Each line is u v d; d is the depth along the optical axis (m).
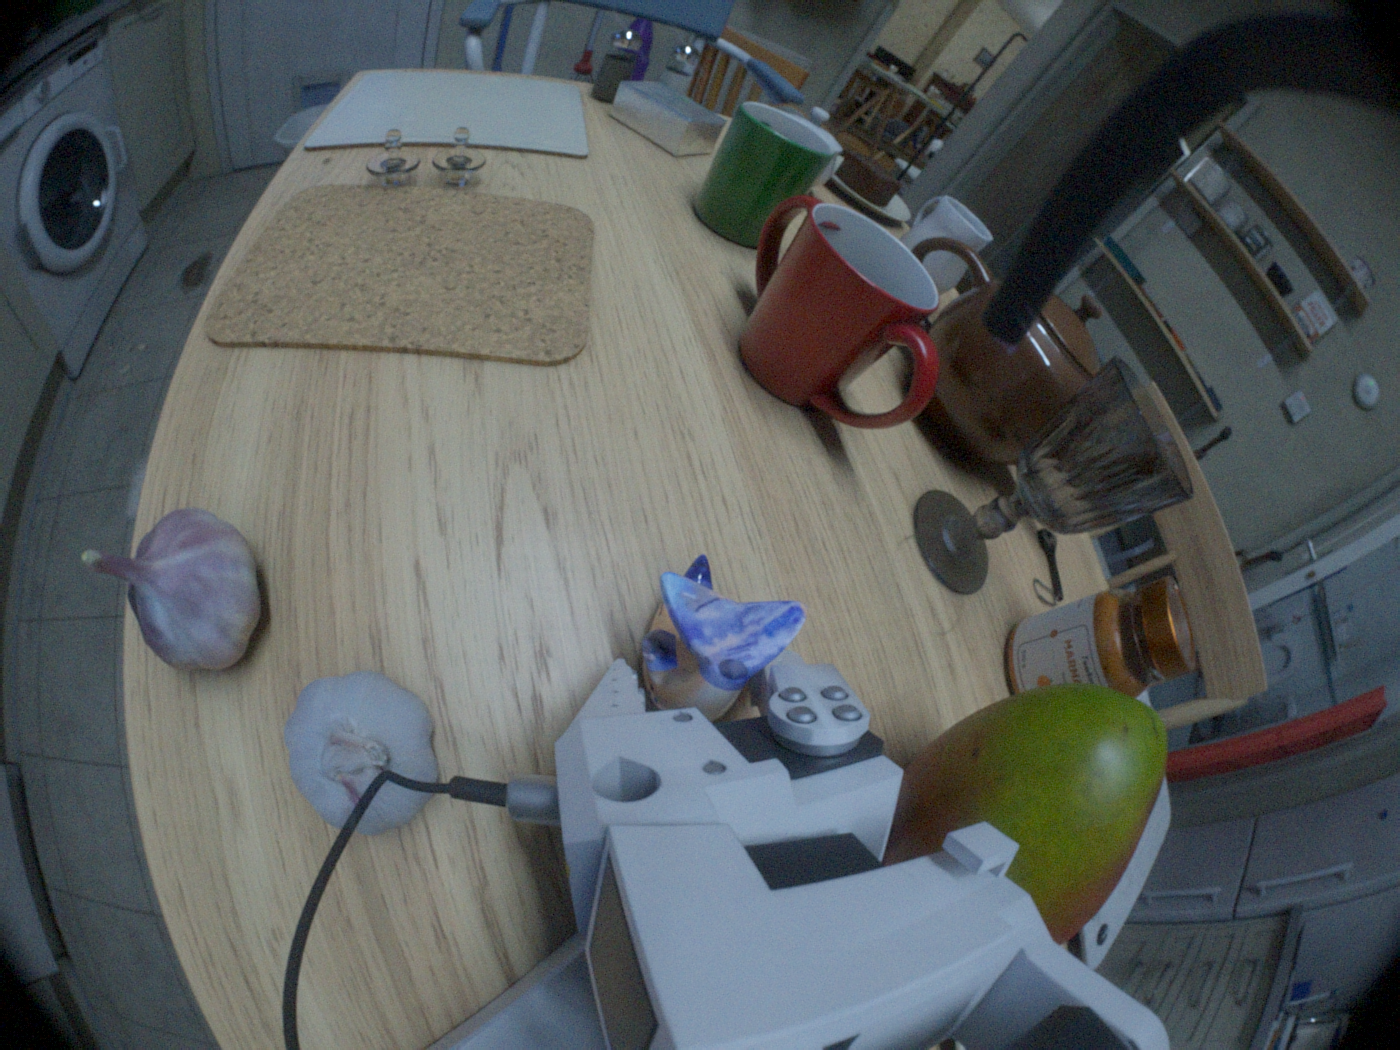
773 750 0.091
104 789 0.319
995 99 1.547
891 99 2.381
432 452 0.180
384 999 0.085
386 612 0.148
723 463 0.236
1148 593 0.187
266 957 0.071
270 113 0.849
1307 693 1.450
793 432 0.266
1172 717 0.345
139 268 0.681
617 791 0.082
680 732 0.091
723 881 0.050
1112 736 0.101
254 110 0.798
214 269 0.816
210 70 0.544
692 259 0.304
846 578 0.237
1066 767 0.102
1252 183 0.688
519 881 0.127
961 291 2.612
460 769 0.137
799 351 0.238
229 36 0.488
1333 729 0.444
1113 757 0.097
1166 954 0.536
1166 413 0.359
